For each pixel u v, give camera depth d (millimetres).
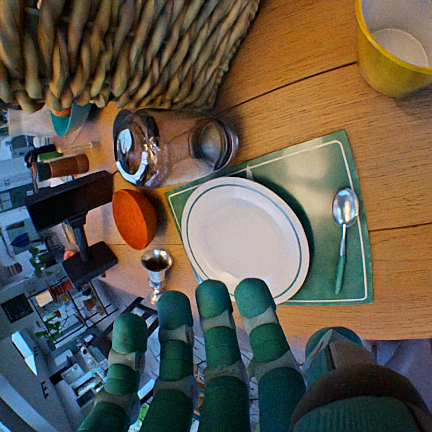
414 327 177
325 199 207
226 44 184
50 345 5057
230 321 87
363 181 184
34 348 4335
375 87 141
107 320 4325
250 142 241
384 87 126
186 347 77
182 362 70
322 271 230
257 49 198
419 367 399
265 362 64
